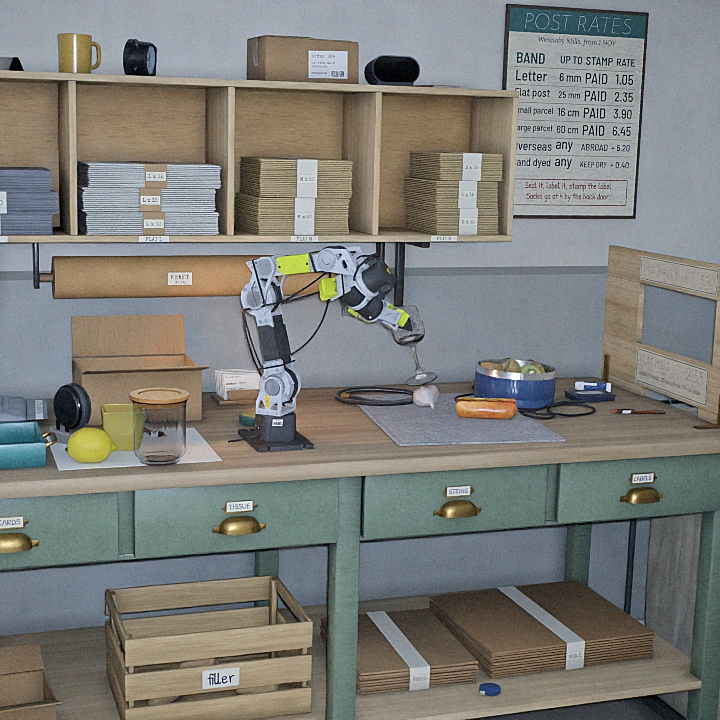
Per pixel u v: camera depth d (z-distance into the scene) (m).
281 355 2.774
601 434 2.979
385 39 3.339
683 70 3.635
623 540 3.853
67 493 2.491
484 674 3.111
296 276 3.205
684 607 3.375
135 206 2.935
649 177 3.661
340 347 3.451
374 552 3.593
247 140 3.251
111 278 3.057
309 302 3.400
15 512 2.480
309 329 3.413
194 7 3.167
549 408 3.227
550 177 3.552
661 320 3.759
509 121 3.207
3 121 3.054
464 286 3.536
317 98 3.290
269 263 2.724
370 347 3.479
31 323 3.177
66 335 3.210
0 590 3.271
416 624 3.272
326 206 3.084
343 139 3.321
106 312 3.231
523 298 3.601
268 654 3.162
